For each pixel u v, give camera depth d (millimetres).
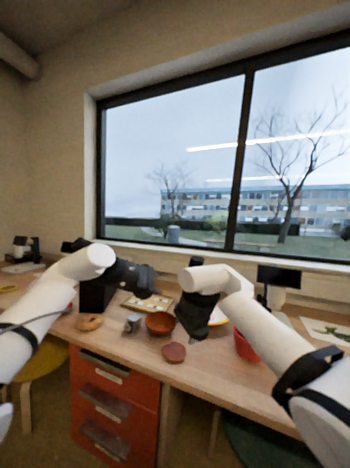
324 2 682
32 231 1561
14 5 1004
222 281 350
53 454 660
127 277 360
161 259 1031
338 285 724
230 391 398
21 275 1091
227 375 439
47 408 815
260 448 511
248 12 779
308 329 642
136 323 597
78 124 1222
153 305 766
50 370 744
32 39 1197
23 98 1406
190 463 649
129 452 555
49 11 1028
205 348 529
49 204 1433
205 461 656
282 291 563
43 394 878
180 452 679
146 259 1070
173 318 629
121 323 637
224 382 420
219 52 876
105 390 566
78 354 546
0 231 1361
